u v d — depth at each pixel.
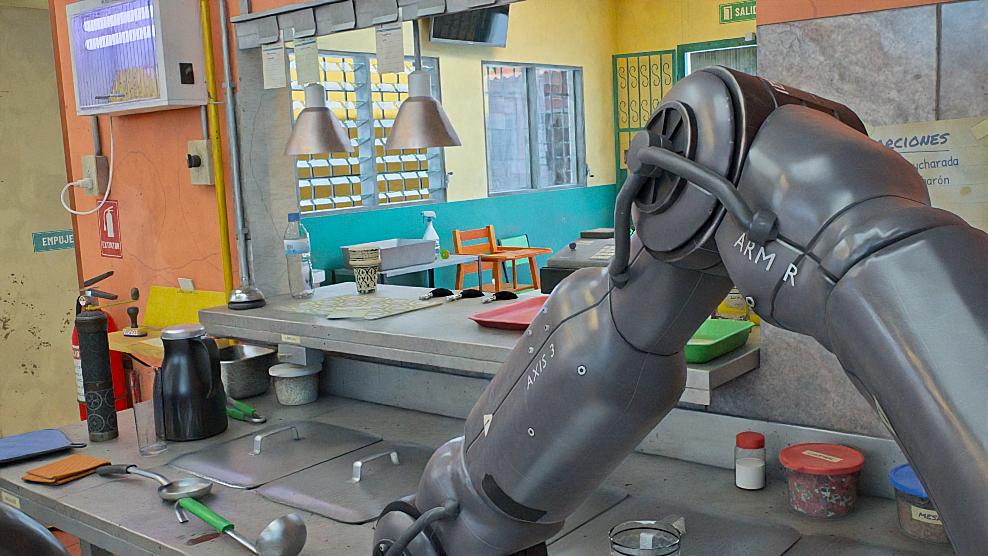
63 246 3.702
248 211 2.292
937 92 1.285
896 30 1.307
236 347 2.272
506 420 0.434
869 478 1.397
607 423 0.394
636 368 0.382
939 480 0.206
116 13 2.325
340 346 1.883
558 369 0.394
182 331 1.844
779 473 1.487
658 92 7.262
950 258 0.228
